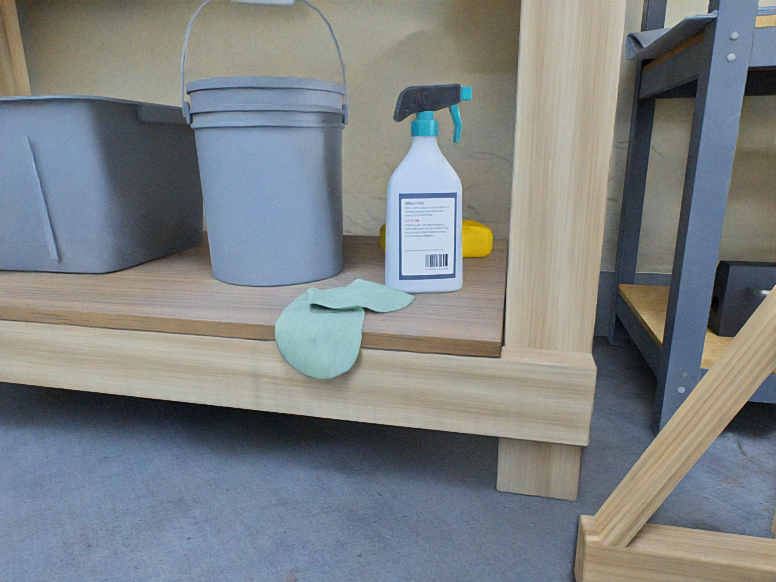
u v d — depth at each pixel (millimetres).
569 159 492
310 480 625
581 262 513
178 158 943
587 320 526
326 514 567
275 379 585
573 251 512
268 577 484
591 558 438
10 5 1151
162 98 1183
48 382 665
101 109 746
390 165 1103
